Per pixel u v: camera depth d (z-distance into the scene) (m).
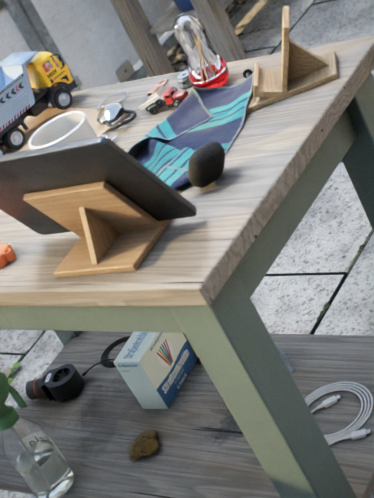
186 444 1.654
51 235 1.316
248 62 1.488
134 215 1.165
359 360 1.631
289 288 2.319
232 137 1.307
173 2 3.553
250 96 1.368
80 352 2.015
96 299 1.166
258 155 1.240
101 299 1.161
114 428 1.772
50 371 1.929
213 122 1.370
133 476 1.649
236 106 1.365
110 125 1.500
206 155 1.198
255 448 1.246
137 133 1.459
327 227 2.451
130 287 1.124
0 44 3.236
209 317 1.120
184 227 1.178
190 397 1.747
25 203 1.213
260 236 1.212
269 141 1.257
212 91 1.446
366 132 1.379
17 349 2.638
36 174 1.135
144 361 1.705
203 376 1.778
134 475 1.649
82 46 3.495
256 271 1.204
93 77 3.529
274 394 1.189
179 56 3.823
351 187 2.548
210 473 1.575
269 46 3.523
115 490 1.641
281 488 1.276
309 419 1.242
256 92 1.330
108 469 1.690
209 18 3.218
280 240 1.243
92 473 1.700
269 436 1.214
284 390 1.204
